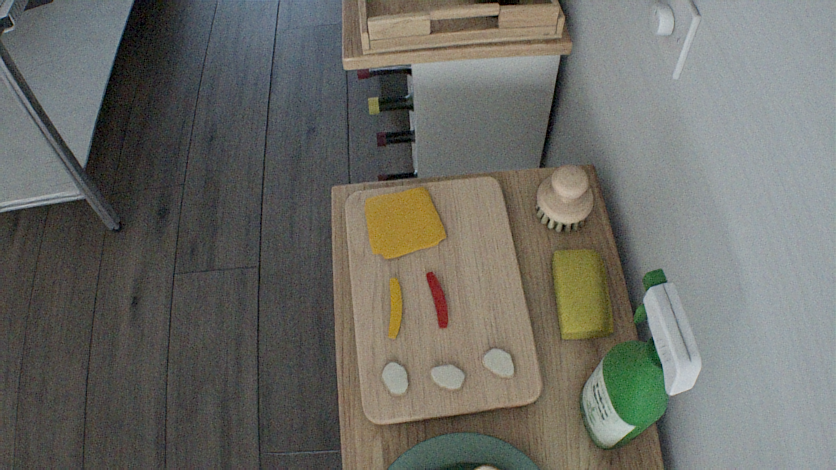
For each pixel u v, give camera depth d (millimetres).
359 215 807
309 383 1475
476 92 1043
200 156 1812
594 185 852
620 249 847
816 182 381
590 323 732
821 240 381
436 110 1074
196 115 1892
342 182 1755
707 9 507
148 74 1997
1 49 1058
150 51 2056
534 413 702
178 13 2153
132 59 2041
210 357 1506
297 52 2014
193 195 1743
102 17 1838
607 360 591
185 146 1832
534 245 808
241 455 1385
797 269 416
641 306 527
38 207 1737
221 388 1466
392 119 1862
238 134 1848
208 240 1670
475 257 776
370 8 933
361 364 711
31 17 1884
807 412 401
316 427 1422
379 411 684
